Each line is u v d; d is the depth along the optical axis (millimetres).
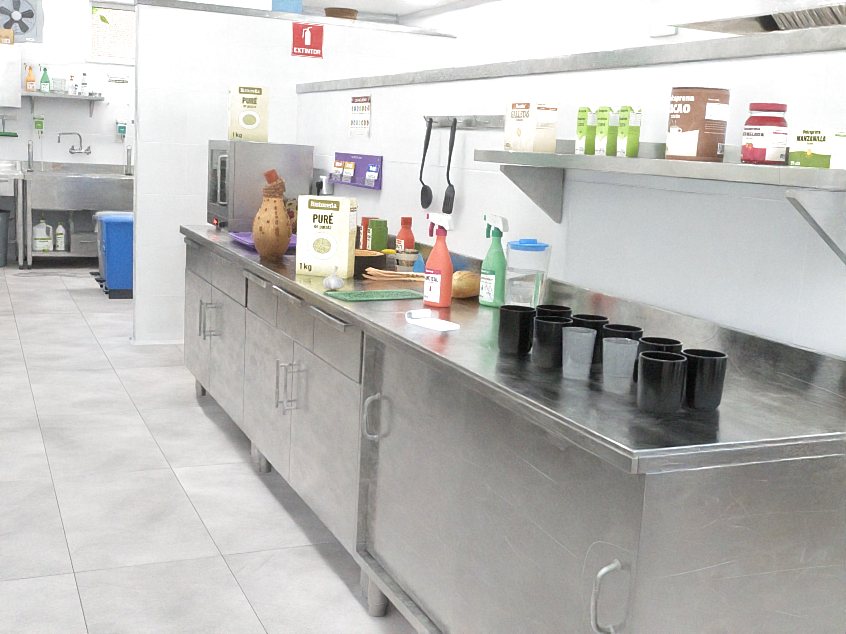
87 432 4431
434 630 2421
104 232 7920
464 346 2363
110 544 3254
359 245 4341
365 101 4310
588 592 1791
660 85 2478
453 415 2331
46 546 3210
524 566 1998
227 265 4093
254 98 4893
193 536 3357
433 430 2434
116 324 6905
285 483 3923
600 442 1682
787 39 2081
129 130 10077
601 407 1864
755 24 6443
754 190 2187
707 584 1716
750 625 1775
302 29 6370
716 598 1730
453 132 3444
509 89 3169
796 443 1743
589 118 2498
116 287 7925
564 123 2880
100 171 10010
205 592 2952
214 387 4510
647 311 2497
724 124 2105
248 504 3676
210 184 4977
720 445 1672
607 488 1731
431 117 3685
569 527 1844
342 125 4592
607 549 1734
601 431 1701
